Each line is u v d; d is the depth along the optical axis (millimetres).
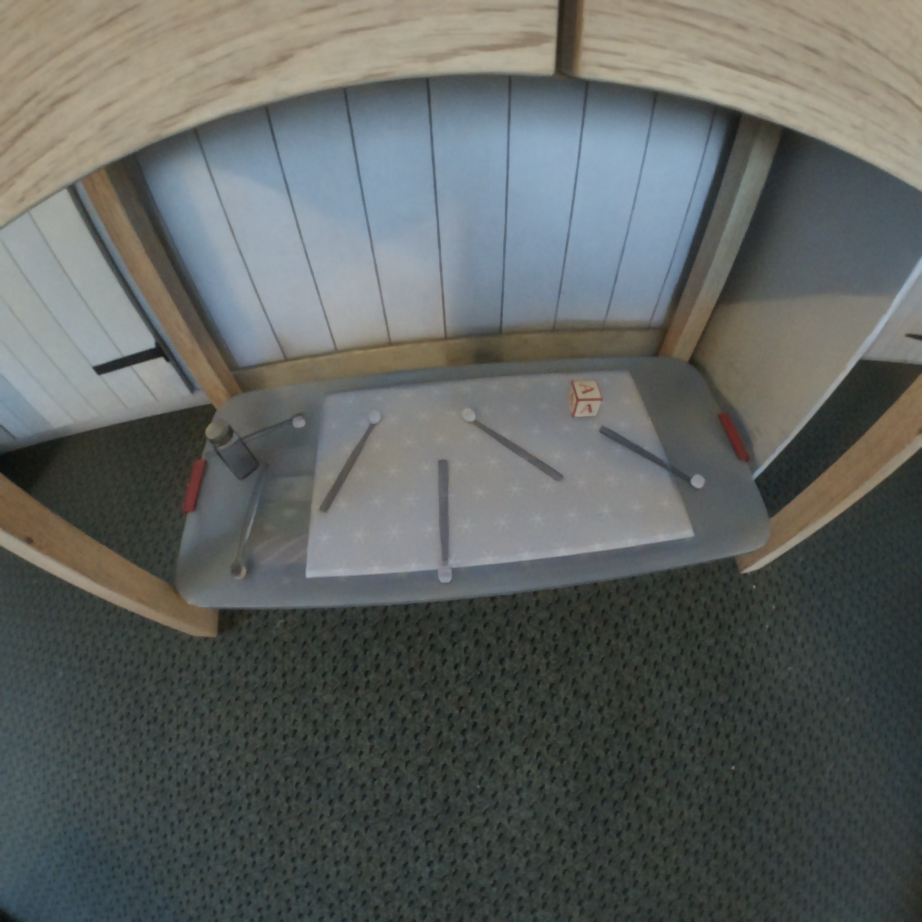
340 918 361
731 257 554
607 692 529
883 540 602
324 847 421
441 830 438
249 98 68
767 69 60
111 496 735
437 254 623
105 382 709
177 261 544
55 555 295
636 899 358
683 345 734
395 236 586
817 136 73
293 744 502
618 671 544
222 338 702
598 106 417
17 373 610
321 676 557
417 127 440
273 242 559
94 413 776
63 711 490
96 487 750
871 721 427
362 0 53
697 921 318
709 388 764
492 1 55
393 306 704
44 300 502
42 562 291
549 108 424
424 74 71
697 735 480
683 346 736
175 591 499
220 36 52
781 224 458
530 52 66
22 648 543
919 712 405
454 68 70
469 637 585
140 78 54
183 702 526
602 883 379
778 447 579
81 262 474
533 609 602
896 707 426
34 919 231
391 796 465
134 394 757
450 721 521
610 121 436
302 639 587
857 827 332
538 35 63
